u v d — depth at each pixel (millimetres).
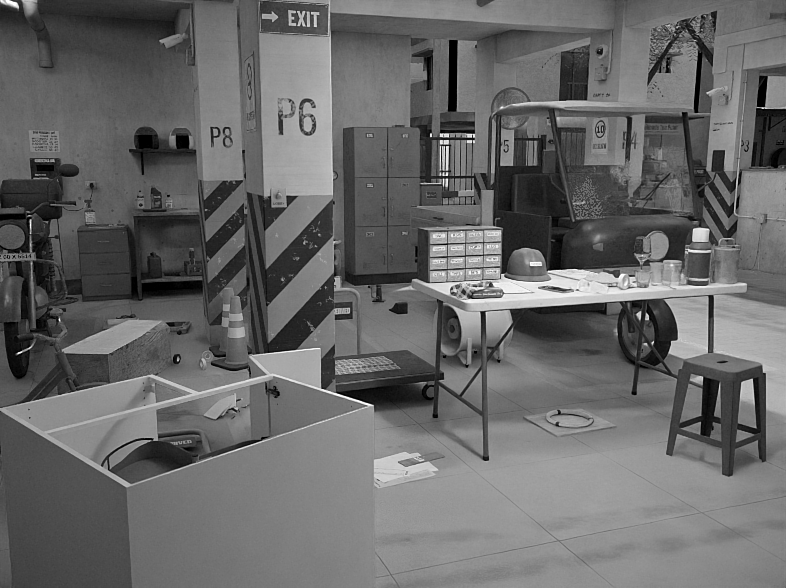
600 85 6441
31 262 4816
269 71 2817
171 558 1653
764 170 8974
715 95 9498
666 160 14416
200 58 5130
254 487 1796
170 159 7664
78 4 6705
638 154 6374
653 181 14343
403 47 8248
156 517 1612
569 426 3736
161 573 1639
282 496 1864
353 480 2043
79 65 7261
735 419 3196
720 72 9389
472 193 10718
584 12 6115
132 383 2312
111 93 7389
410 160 8029
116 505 1596
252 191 3135
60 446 1777
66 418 2176
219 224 5352
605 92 6379
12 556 2109
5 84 7091
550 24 6036
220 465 1716
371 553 2133
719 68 9401
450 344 5064
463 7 5781
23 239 4695
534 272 3745
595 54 6486
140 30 7380
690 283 3595
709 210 9696
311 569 1968
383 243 8087
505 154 8499
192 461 2137
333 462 1979
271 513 1845
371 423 2067
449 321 4974
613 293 3390
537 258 3755
